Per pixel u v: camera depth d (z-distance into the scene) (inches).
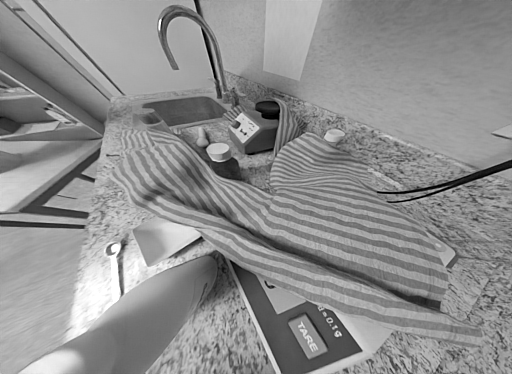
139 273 6.64
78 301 5.91
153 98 24.26
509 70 5.67
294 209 6.02
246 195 9.71
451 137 7.90
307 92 14.21
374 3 7.61
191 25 23.07
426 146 8.96
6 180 14.14
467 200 8.16
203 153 13.42
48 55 39.22
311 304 4.67
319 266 4.19
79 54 20.68
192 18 13.65
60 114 45.18
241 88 23.77
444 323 3.67
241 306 5.91
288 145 11.54
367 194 6.94
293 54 13.20
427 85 7.61
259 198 9.15
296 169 11.23
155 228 8.08
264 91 18.84
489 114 6.56
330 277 4.06
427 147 8.95
